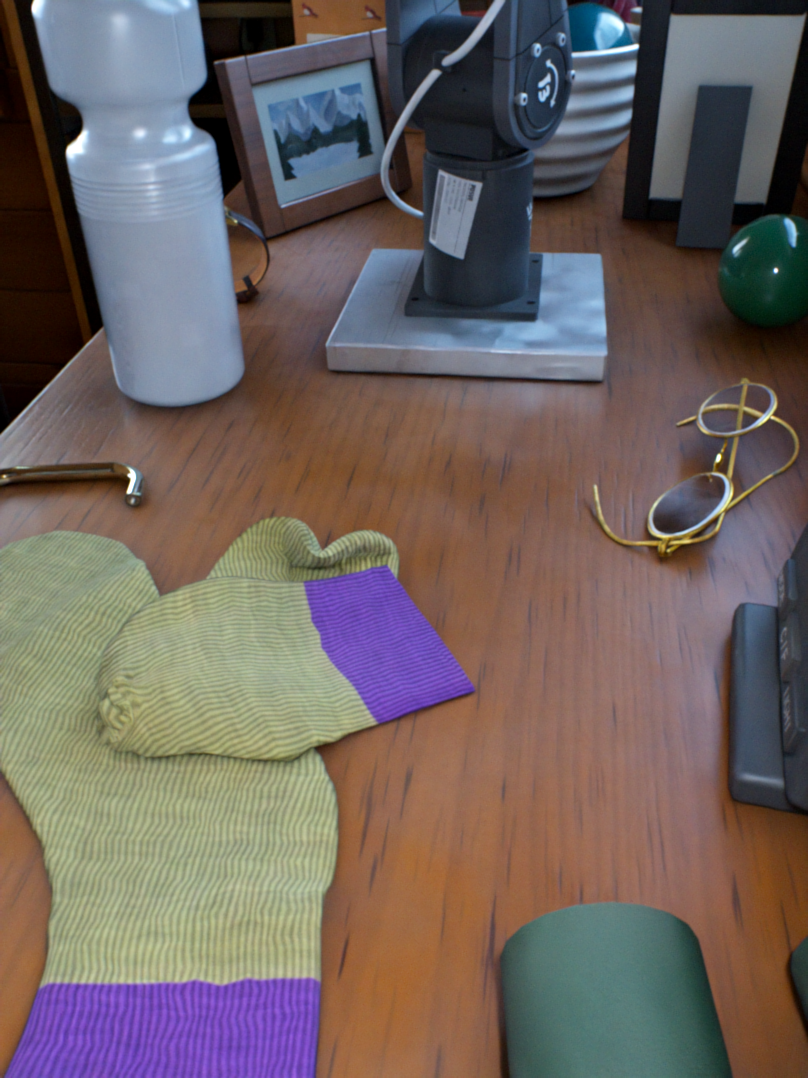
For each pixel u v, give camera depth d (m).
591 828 0.302
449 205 0.549
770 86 0.677
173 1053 0.246
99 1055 0.245
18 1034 0.255
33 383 2.439
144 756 0.326
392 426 0.511
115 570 0.395
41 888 0.290
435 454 0.487
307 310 0.641
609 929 0.221
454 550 0.421
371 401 0.535
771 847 0.295
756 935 0.272
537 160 0.780
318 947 0.266
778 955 0.267
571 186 0.813
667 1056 0.201
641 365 0.562
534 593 0.396
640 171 0.742
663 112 0.707
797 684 0.299
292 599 0.376
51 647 0.360
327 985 0.263
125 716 0.323
